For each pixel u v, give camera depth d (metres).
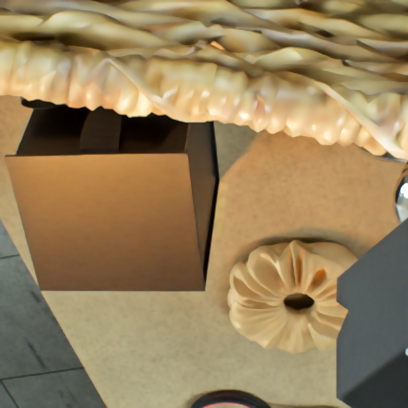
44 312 2.061
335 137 0.360
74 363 2.152
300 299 0.777
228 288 0.776
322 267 0.721
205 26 0.385
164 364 0.837
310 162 0.694
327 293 0.731
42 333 2.102
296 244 0.726
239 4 0.412
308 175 0.702
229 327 0.803
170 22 0.393
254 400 0.843
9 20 0.379
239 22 0.398
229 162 0.701
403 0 0.425
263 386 0.844
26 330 2.101
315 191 0.710
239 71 0.362
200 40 0.385
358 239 0.734
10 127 0.699
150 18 0.392
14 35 0.380
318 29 0.405
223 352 0.822
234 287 0.743
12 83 0.357
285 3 0.413
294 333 0.762
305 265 0.719
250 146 0.691
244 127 0.681
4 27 0.379
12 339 2.123
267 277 0.736
